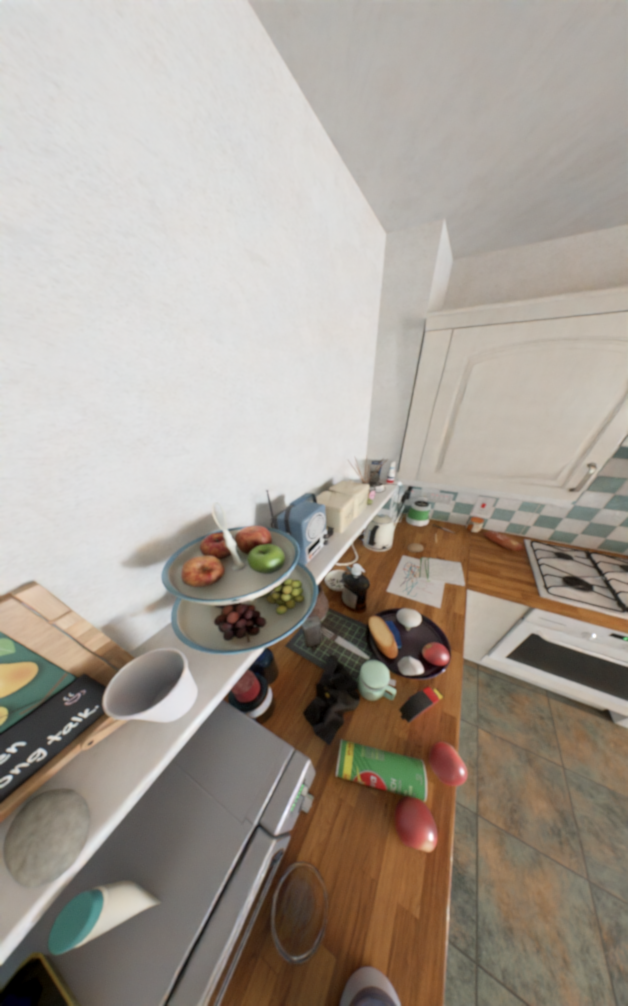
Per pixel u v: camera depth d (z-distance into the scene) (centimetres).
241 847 33.2
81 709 31.3
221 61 30.7
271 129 38.3
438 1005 33.7
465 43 35.1
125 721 33.9
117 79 24.3
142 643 45.3
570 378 77.0
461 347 83.9
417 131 47.0
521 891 81.3
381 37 34.5
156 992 25.2
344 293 67.7
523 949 72.9
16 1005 23.4
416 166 54.3
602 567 115.0
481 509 143.0
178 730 33.6
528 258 85.7
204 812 36.0
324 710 63.4
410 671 70.6
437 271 80.4
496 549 130.0
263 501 64.1
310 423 72.4
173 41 26.7
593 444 83.9
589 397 77.7
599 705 117.9
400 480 125.4
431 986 34.8
